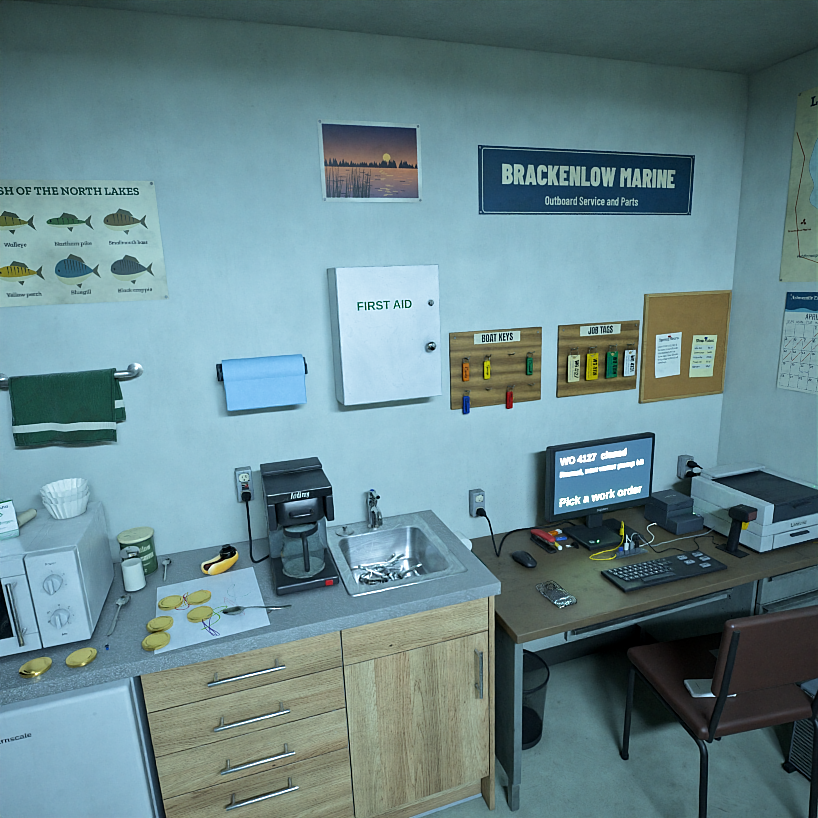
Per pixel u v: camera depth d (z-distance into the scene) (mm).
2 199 1584
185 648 1410
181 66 1661
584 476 2196
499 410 2247
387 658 1641
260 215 1816
